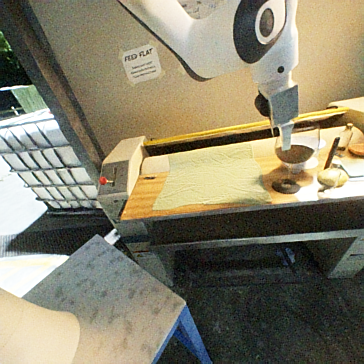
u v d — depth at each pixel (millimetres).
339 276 1056
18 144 1566
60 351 303
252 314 1042
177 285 1262
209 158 785
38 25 788
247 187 601
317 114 764
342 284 1080
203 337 998
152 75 898
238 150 774
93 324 359
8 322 243
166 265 1121
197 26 307
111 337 335
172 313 348
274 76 336
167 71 886
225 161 765
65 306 400
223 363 899
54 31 804
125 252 1588
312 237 720
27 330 265
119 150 887
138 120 1044
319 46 807
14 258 1791
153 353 305
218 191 613
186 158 807
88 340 338
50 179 1776
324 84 899
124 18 769
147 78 907
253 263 1289
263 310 1048
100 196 720
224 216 887
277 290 1119
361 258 927
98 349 323
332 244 993
